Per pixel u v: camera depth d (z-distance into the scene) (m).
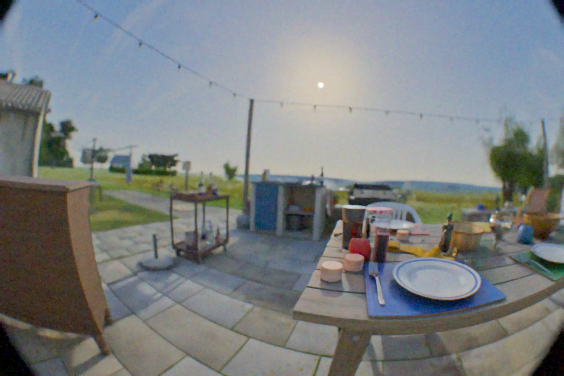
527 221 0.372
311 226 3.591
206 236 2.213
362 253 0.532
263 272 1.909
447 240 0.528
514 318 0.401
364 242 0.548
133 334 0.674
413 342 0.729
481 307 0.192
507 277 0.233
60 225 0.407
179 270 1.685
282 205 3.271
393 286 0.372
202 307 1.175
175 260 1.892
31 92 1.841
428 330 0.278
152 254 1.784
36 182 0.350
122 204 4.328
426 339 0.715
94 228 2.142
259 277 1.790
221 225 3.715
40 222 0.336
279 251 2.565
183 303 1.168
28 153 1.667
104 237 1.957
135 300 1.010
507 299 0.163
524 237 0.358
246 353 0.785
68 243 0.424
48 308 0.261
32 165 1.772
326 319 0.300
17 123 1.243
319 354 0.791
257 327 1.041
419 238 0.739
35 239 0.304
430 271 0.400
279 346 0.872
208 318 1.060
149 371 0.461
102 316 0.533
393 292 0.346
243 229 3.549
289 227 3.403
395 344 0.762
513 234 0.494
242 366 0.678
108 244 1.795
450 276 0.344
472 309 0.201
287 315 1.198
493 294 0.202
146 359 0.533
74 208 0.507
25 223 0.274
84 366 0.242
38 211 0.334
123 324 0.716
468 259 0.424
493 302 0.182
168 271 1.610
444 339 0.642
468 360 0.370
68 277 0.393
